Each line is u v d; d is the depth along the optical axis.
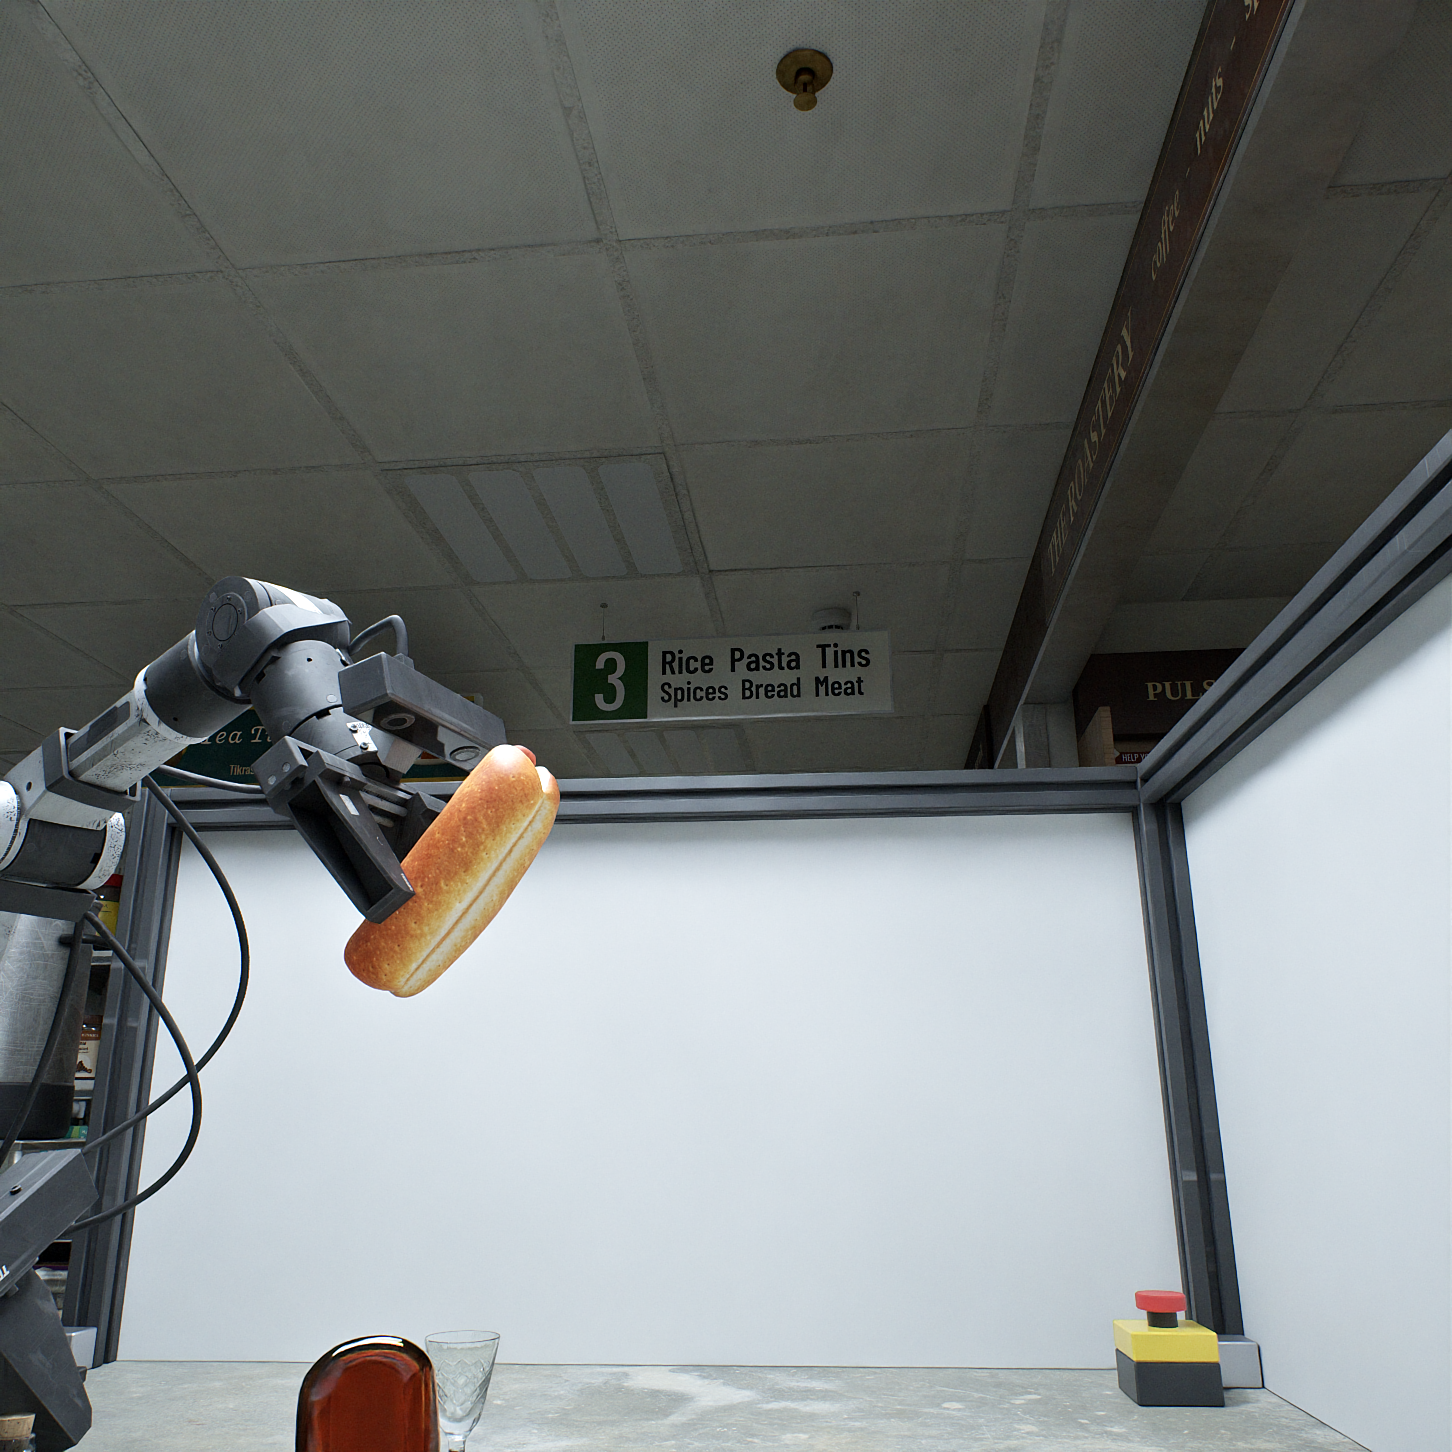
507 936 1.302
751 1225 1.201
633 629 3.362
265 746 3.512
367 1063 1.273
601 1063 1.257
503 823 0.647
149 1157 1.261
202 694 0.762
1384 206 1.808
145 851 1.326
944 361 2.175
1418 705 0.768
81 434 2.393
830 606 3.216
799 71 1.559
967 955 1.263
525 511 2.687
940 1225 1.190
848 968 1.267
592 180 1.748
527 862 0.667
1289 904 0.981
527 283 1.966
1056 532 2.569
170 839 1.333
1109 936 1.259
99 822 0.858
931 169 1.733
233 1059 1.284
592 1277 1.198
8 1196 0.516
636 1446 0.883
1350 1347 0.889
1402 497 0.699
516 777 0.649
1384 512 0.721
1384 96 1.615
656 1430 0.928
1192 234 1.545
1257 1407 0.993
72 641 3.426
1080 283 1.972
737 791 1.299
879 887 1.290
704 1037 1.257
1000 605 3.215
